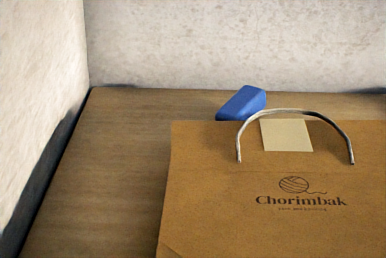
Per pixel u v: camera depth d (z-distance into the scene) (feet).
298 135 1.901
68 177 2.027
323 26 2.401
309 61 2.472
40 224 1.826
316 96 2.478
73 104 2.338
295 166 1.746
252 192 1.649
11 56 1.676
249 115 2.239
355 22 2.384
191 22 2.431
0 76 1.601
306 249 1.455
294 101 2.444
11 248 1.712
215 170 1.734
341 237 1.493
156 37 2.470
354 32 2.403
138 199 1.926
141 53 2.505
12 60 1.684
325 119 1.964
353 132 1.918
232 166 1.749
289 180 1.690
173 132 1.928
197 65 2.513
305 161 1.766
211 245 1.472
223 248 1.462
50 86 2.041
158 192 1.956
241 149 1.844
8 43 1.649
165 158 2.116
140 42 2.484
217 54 2.486
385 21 2.373
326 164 1.752
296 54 2.462
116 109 2.403
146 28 2.455
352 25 2.390
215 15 2.411
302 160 1.771
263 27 2.420
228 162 1.766
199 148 1.850
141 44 2.488
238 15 2.405
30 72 1.837
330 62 2.467
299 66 2.485
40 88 1.937
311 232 1.510
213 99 2.463
